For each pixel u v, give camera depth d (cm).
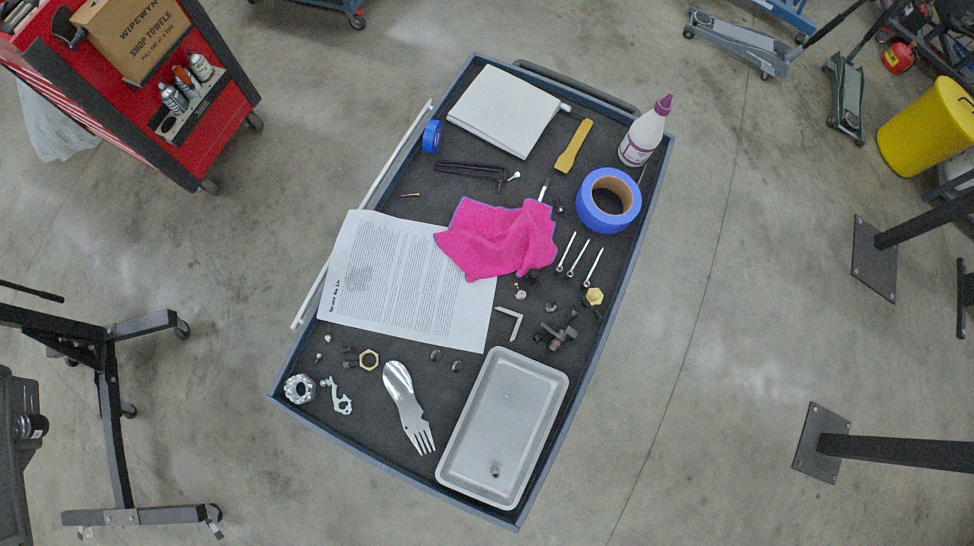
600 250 72.0
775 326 156.8
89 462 132.6
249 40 196.1
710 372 151.4
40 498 124.7
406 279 70.6
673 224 168.4
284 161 173.5
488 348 67.8
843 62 189.2
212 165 173.1
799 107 192.2
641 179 76.2
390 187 74.3
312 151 174.9
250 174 171.7
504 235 70.8
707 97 189.3
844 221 172.5
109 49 76.6
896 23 200.4
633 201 70.3
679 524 134.8
